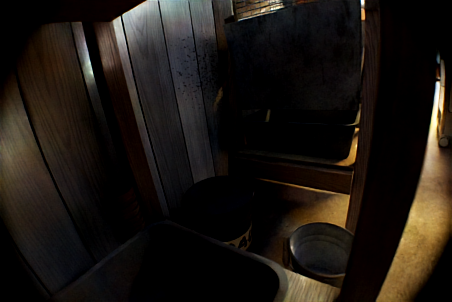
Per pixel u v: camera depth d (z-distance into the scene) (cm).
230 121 82.9
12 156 36.0
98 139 51.1
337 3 46.9
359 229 23.4
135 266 39.9
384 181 20.0
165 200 72.1
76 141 46.7
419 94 15.6
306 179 67.8
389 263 22.5
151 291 39.5
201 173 86.3
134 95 57.8
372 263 23.9
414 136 17.0
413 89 15.8
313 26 53.2
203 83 80.6
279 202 95.6
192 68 74.8
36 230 40.8
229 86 80.1
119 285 36.8
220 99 90.8
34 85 37.8
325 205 89.2
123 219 44.5
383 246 22.3
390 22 14.8
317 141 67.4
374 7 47.9
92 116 49.1
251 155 79.6
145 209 55.0
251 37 64.0
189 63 73.3
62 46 40.9
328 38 53.1
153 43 60.2
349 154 68.4
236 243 63.0
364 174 59.1
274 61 65.0
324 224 57.0
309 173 66.4
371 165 20.2
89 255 51.7
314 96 65.0
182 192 78.5
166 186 71.7
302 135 69.3
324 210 86.2
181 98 72.4
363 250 24.0
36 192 40.5
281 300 25.9
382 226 21.6
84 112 47.4
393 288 49.8
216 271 38.6
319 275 42.4
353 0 44.6
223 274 37.7
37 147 40.0
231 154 85.6
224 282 38.2
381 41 15.9
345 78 56.9
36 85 38.1
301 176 68.4
